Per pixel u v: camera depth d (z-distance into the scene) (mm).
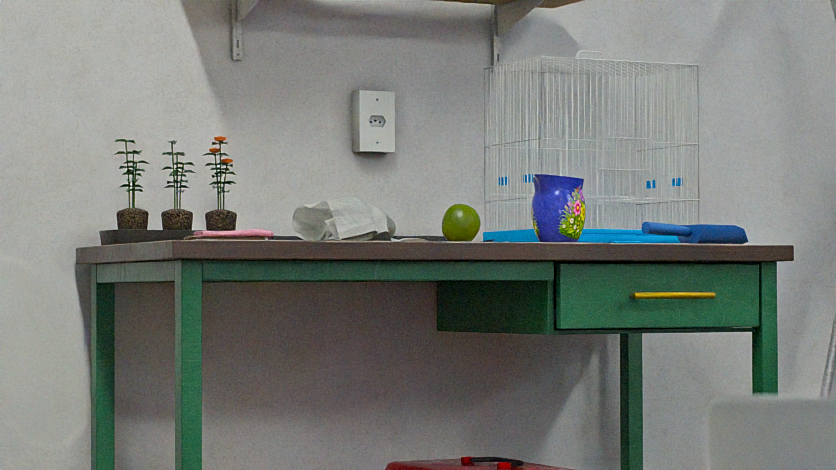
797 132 4466
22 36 3721
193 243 3253
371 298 4011
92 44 3778
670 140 4323
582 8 4238
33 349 3715
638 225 4283
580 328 3588
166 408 3822
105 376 3692
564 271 3576
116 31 3799
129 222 3677
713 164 4369
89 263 3687
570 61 3945
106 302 3697
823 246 4488
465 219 3646
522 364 4154
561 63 3977
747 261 3769
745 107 4408
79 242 3758
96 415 3684
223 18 3892
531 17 4184
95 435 3686
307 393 3947
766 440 1453
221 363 3872
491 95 4139
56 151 3743
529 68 4065
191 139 3858
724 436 1517
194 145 3860
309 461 3945
